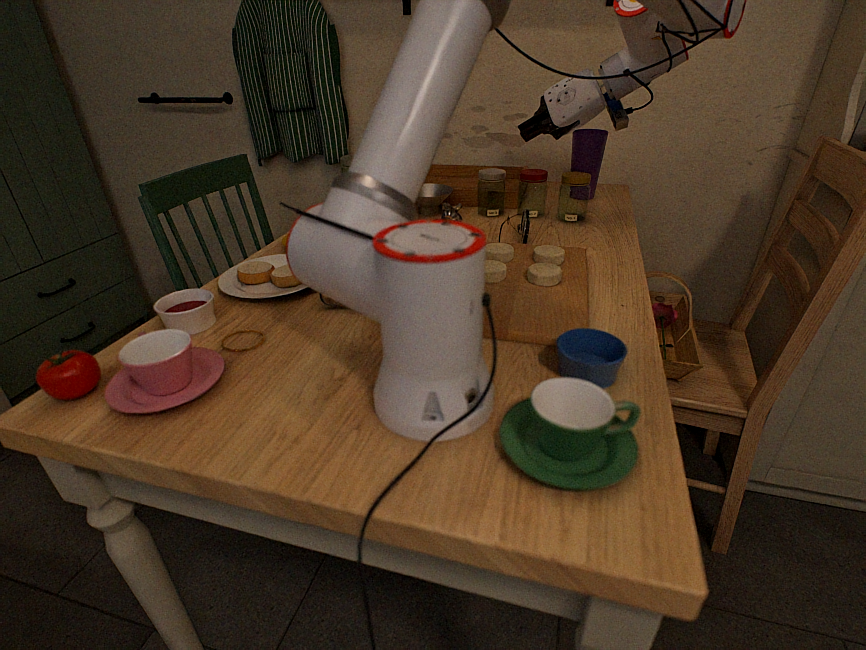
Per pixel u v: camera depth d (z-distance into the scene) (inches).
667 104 52.71
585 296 31.45
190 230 80.33
